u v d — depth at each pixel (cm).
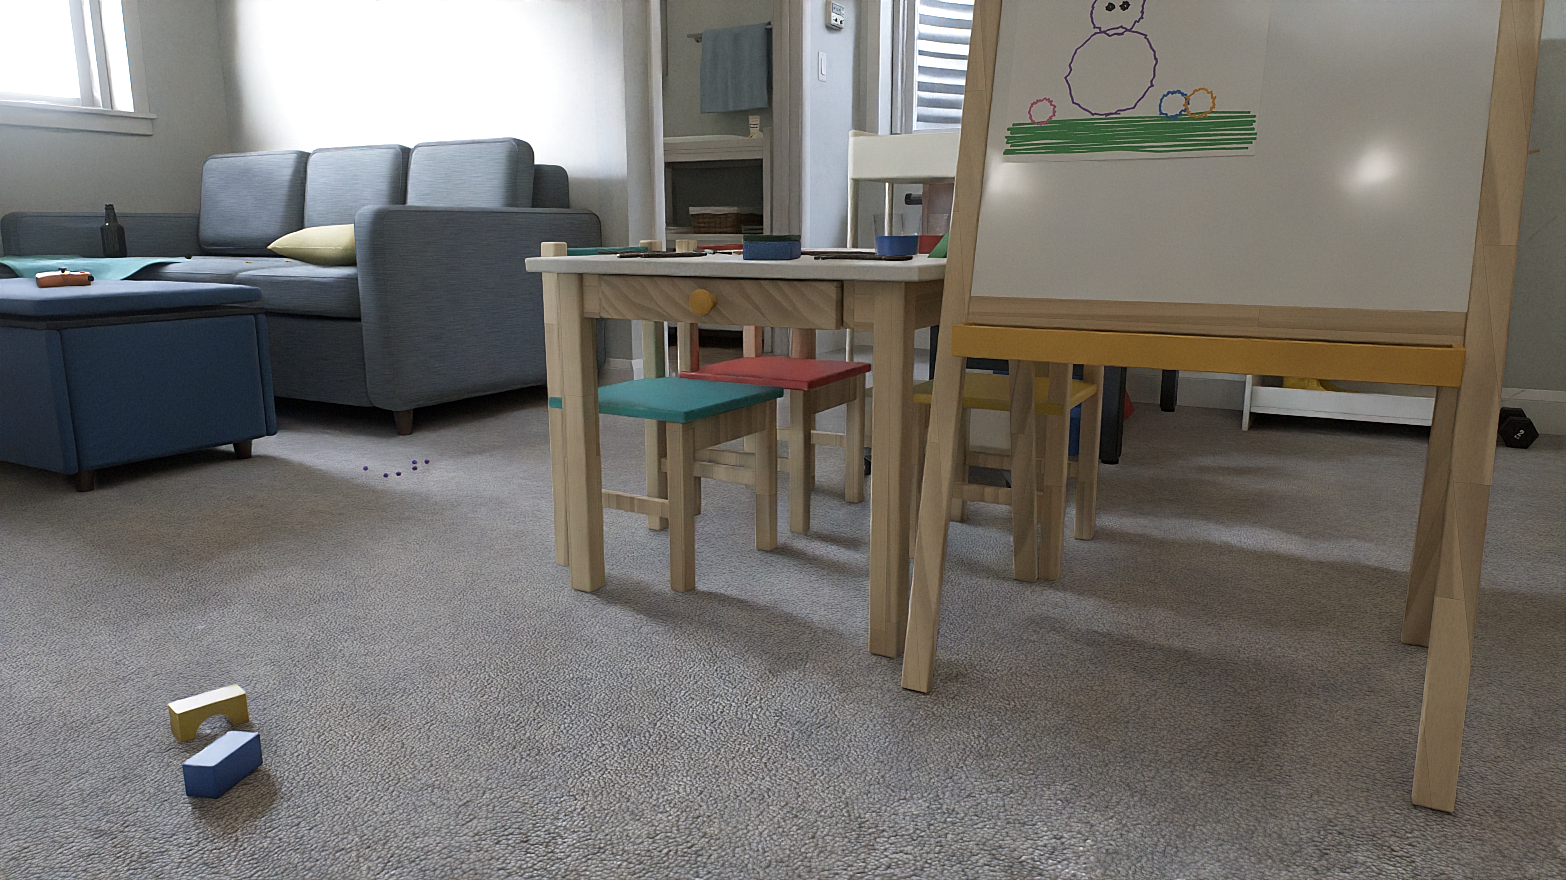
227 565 169.1
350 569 167.1
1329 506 204.0
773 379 182.7
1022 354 112.4
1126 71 113.7
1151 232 111.9
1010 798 99.9
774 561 170.9
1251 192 107.3
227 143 419.3
